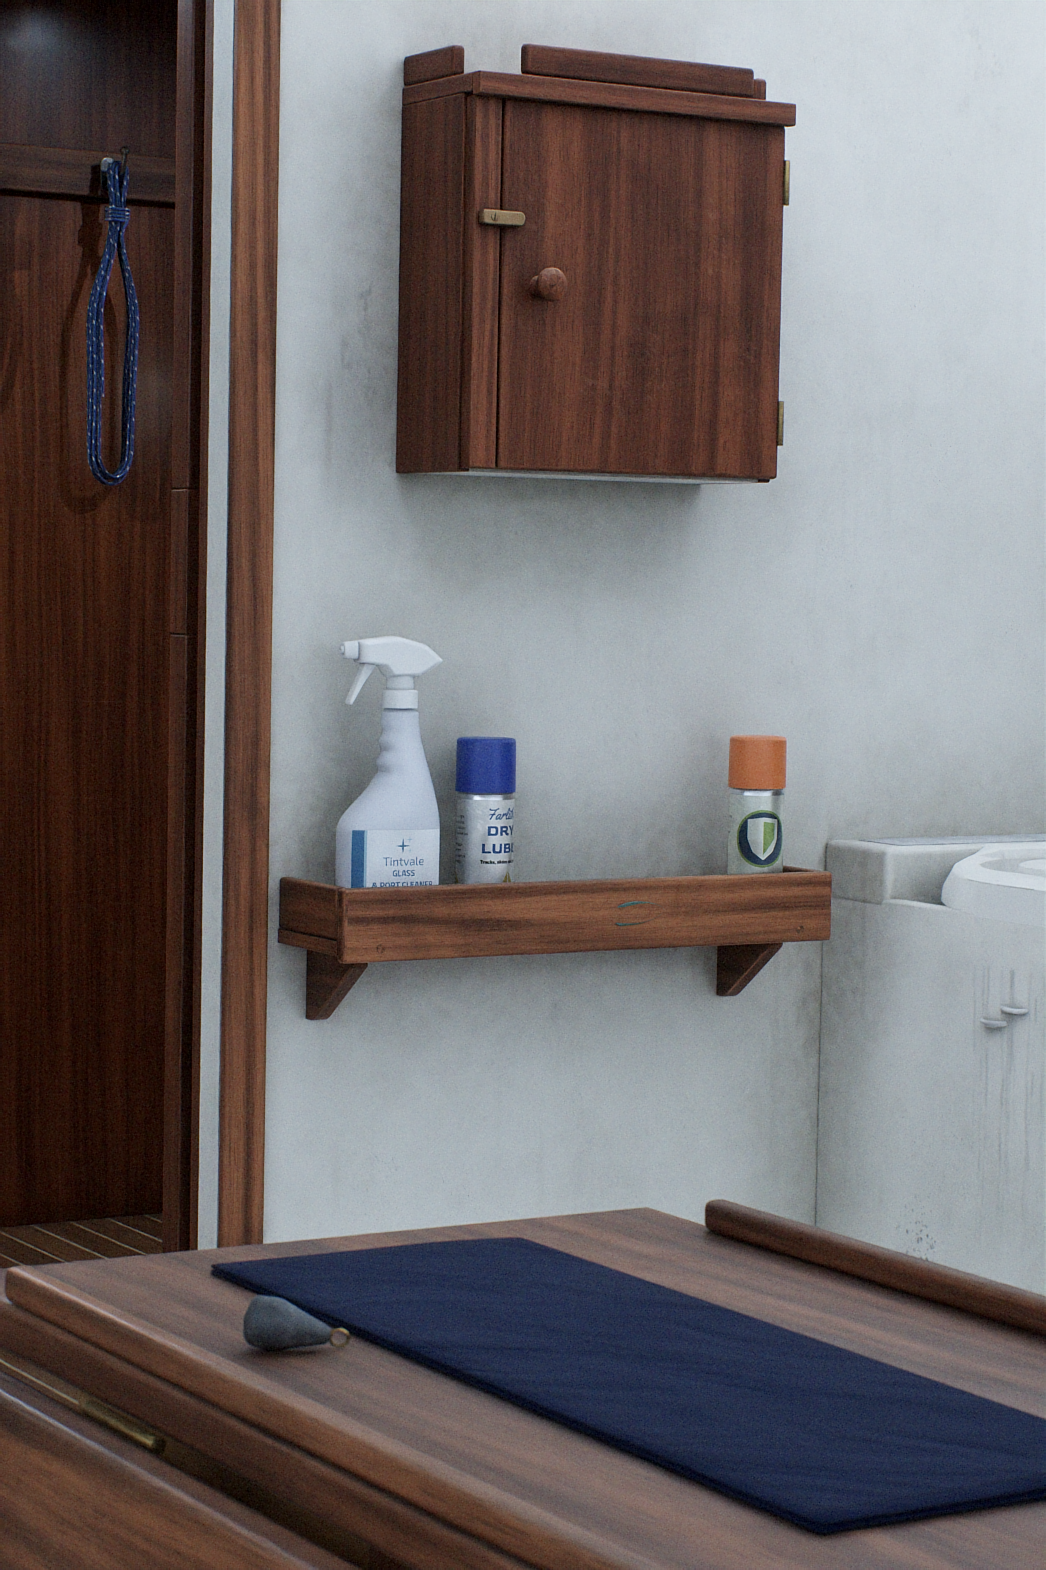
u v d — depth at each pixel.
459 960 3.367
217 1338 1.264
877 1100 3.515
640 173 3.252
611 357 3.248
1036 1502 1.061
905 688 3.631
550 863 3.414
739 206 3.313
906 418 3.607
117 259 5.231
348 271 3.253
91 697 5.257
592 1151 3.463
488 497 3.349
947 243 3.620
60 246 5.182
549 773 3.407
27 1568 1.240
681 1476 1.083
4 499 5.162
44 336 5.178
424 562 3.317
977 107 3.628
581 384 3.233
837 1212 3.578
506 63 3.327
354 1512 1.072
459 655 3.344
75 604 5.233
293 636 3.248
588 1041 3.452
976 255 3.641
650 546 3.451
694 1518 1.035
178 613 3.287
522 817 3.394
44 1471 1.225
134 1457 1.177
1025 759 3.722
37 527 5.193
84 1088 5.295
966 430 3.650
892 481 3.603
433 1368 1.223
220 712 3.222
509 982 3.399
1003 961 3.335
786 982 3.575
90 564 5.242
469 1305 1.310
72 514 5.221
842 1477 1.071
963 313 3.637
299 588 3.248
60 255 5.183
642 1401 1.164
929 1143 3.441
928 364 3.618
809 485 3.548
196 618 3.280
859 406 3.575
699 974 3.517
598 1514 1.038
